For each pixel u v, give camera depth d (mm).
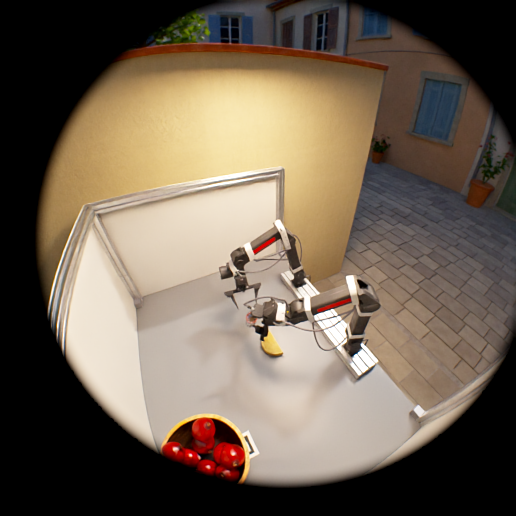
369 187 4606
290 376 903
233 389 851
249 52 939
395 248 2899
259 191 1240
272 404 810
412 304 2143
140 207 963
